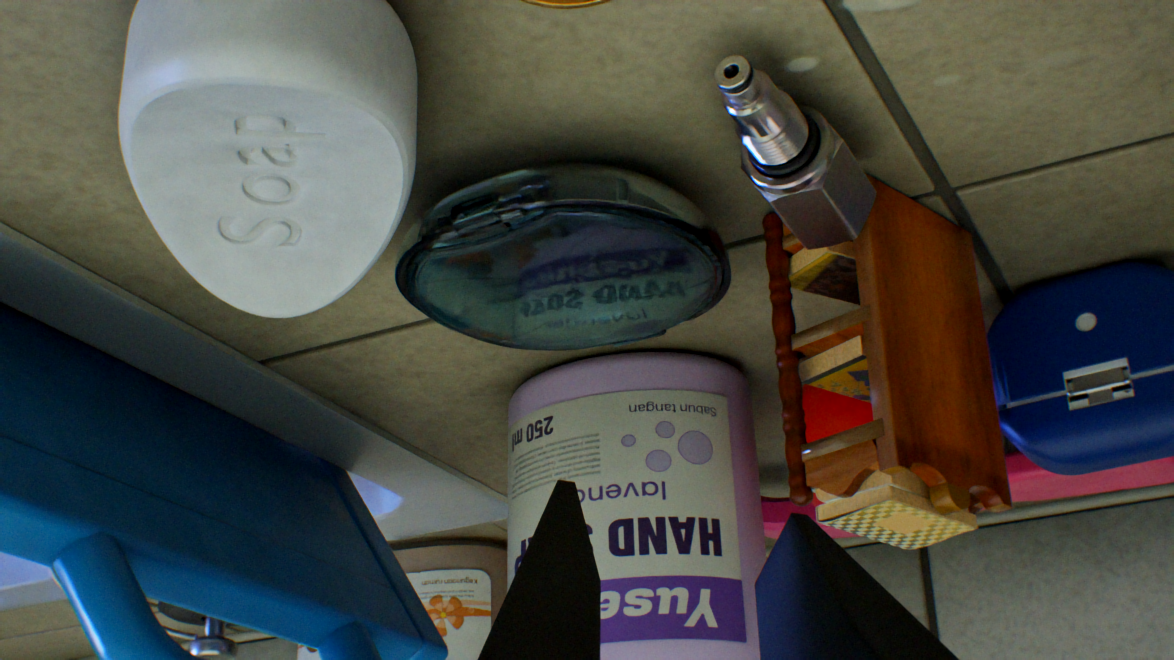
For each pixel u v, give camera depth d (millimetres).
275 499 433
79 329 392
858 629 114
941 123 312
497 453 489
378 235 294
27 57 283
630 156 322
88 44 280
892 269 323
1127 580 533
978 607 554
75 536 330
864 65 295
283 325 395
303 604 396
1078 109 309
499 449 486
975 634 551
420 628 450
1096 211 349
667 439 399
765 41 285
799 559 127
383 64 253
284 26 235
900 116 312
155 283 371
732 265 370
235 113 252
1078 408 363
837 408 392
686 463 397
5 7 269
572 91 298
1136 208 348
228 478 416
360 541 465
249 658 702
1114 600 533
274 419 454
